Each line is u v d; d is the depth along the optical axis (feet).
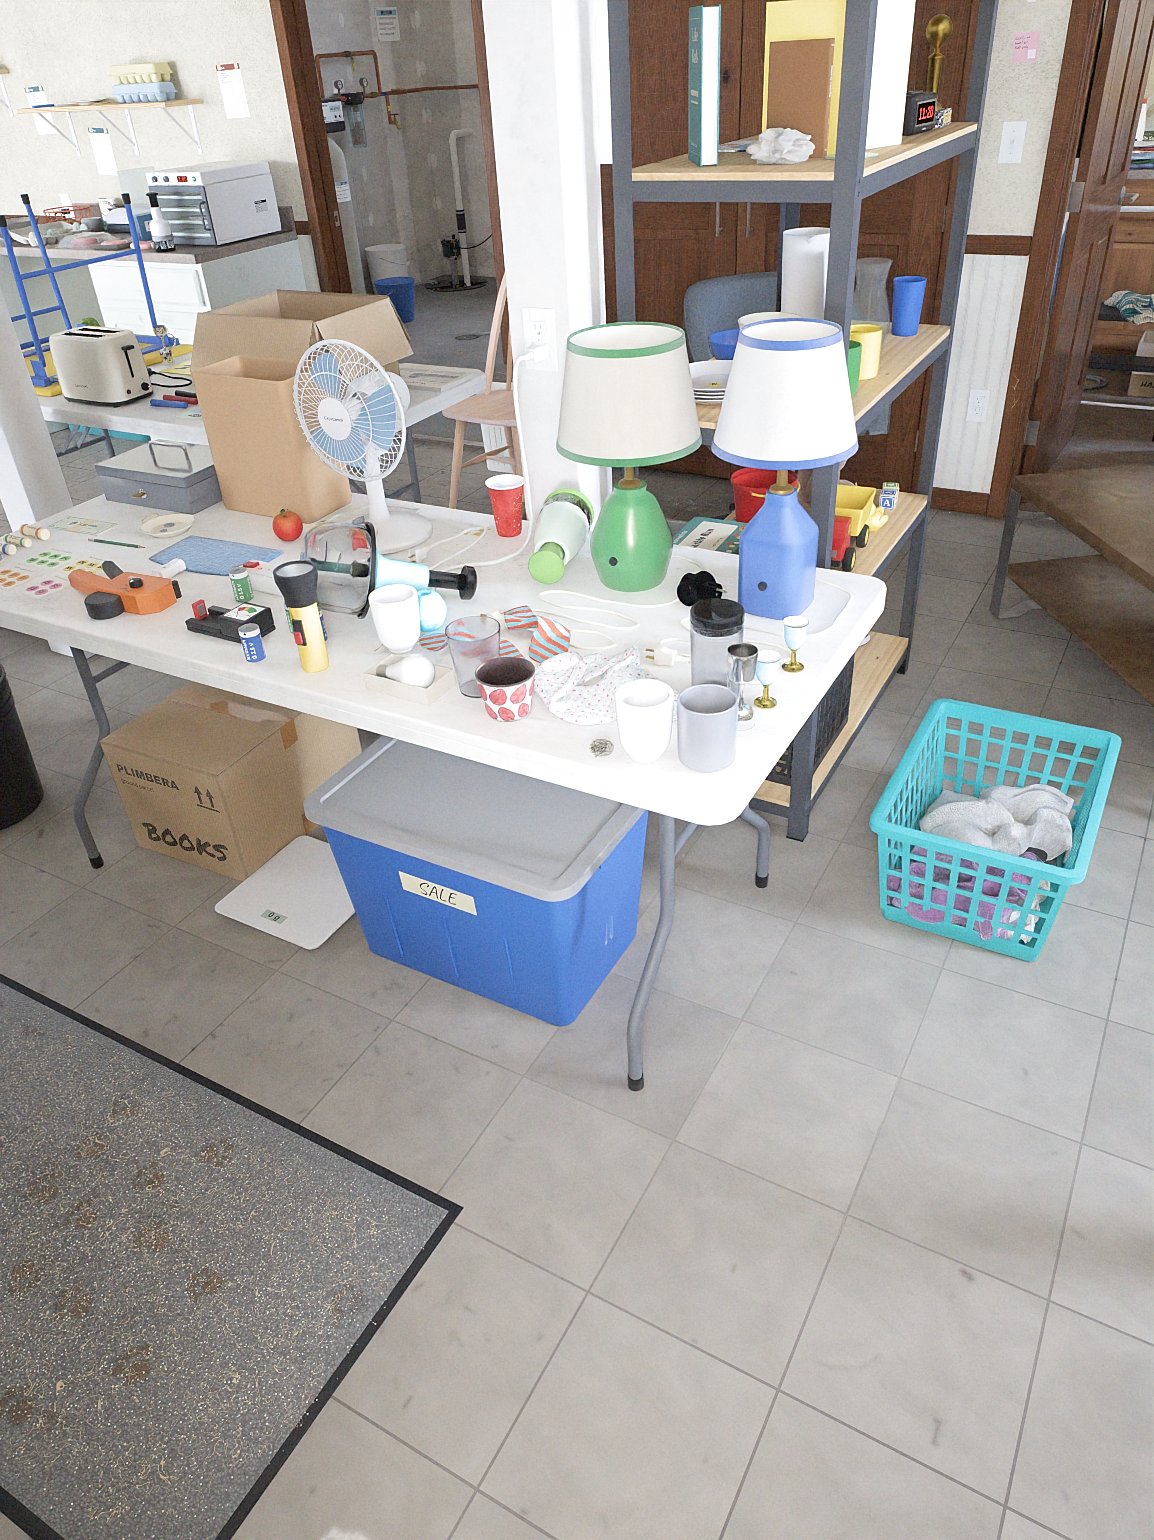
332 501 7.725
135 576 6.648
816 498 6.688
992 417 12.626
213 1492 4.680
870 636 10.144
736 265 13.224
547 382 6.905
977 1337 5.062
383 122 25.895
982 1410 4.797
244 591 6.527
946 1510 4.485
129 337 10.380
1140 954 7.026
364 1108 6.358
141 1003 7.173
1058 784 8.603
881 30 6.244
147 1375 5.114
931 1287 5.273
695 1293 5.315
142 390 10.610
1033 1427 4.728
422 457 16.348
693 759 4.754
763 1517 4.502
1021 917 6.818
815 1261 5.417
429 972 7.190
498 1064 6.574
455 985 7.119
